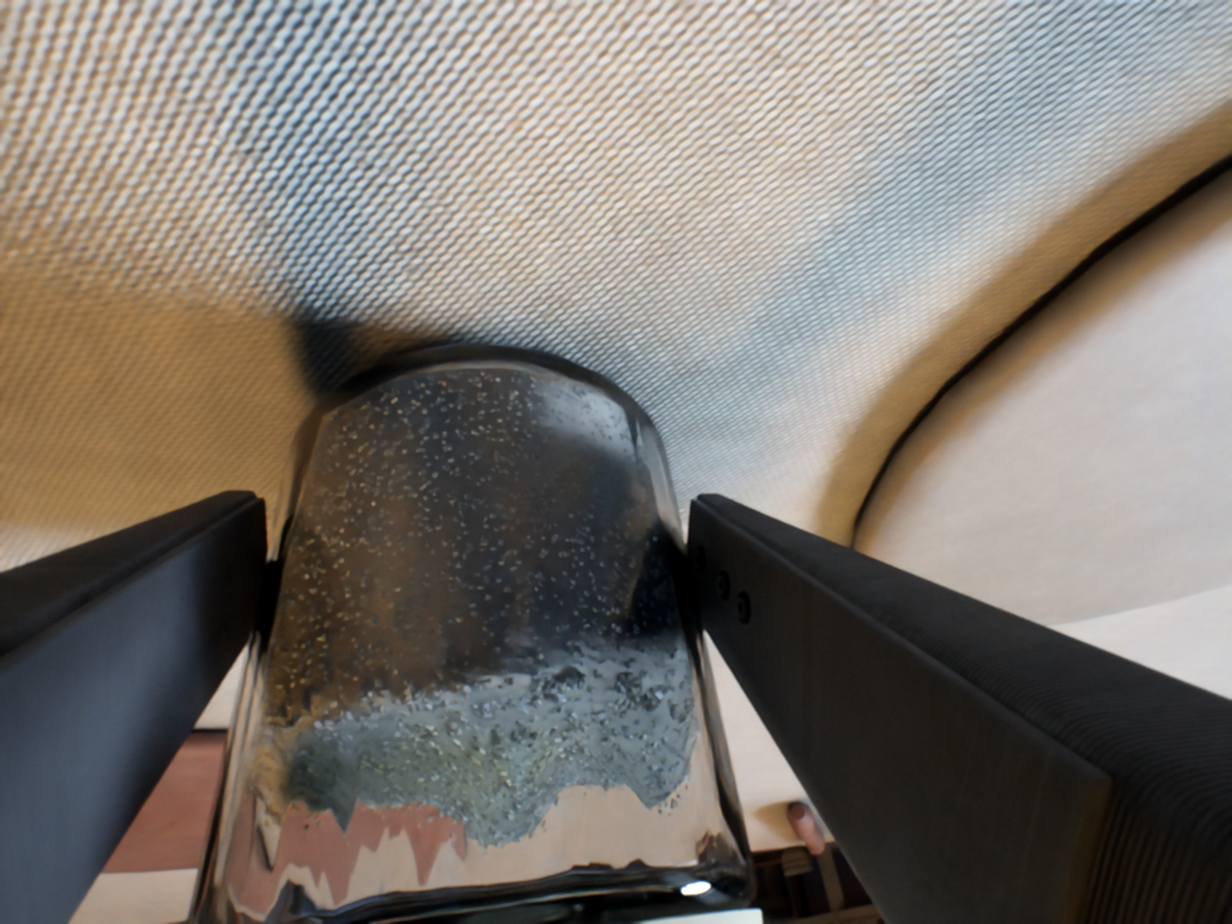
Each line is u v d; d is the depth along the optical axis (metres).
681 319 0.097
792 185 0.082
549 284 0.089
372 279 0.084
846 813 0.053
